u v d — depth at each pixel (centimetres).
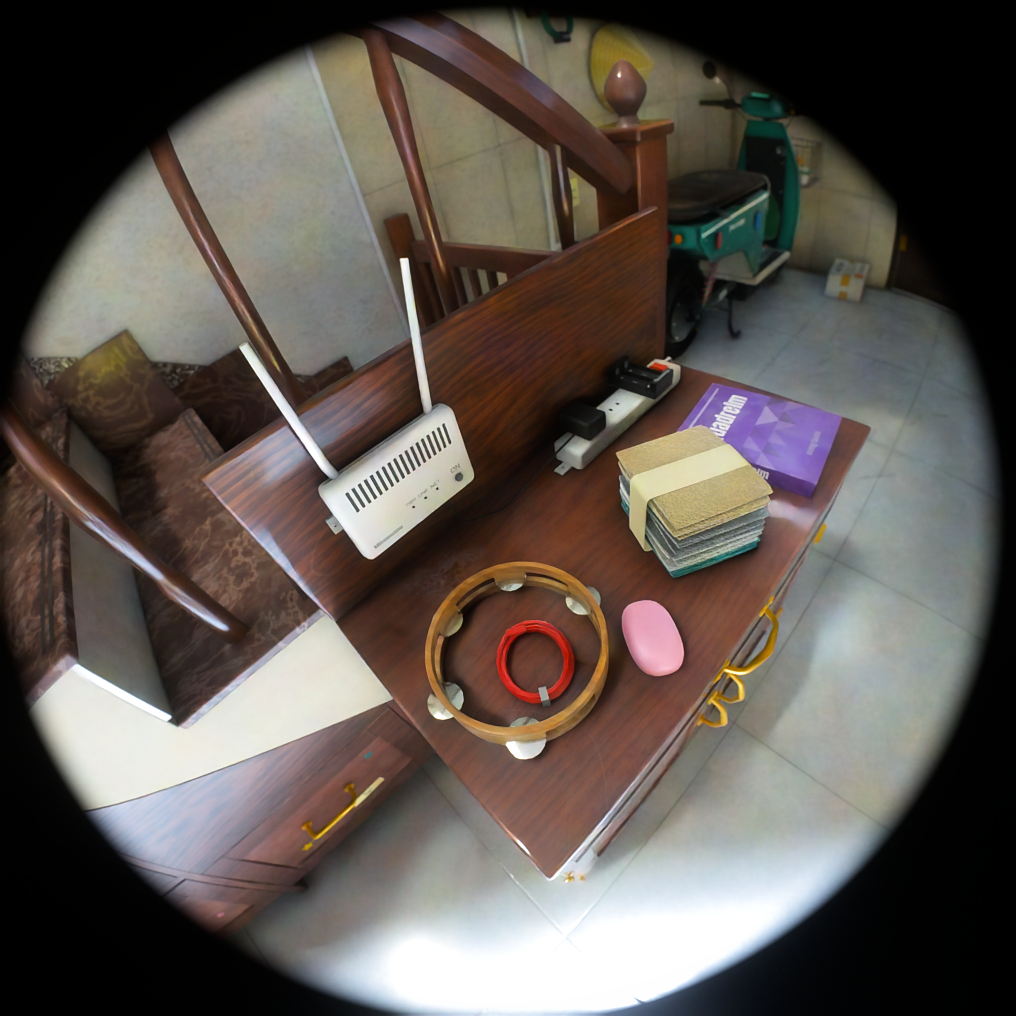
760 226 170.3
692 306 180.9
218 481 39.6
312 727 69.5
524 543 60.1
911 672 95.3
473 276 118.6
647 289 71.8
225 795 62.3
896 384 162.9
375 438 49.4
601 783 39.2
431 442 51.0
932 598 105.4
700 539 46.8
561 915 81.8
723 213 143.7
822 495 54.7
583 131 54.3
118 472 98.2
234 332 112.3
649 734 41.2
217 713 55.1
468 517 65.6
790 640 109.2
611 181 63.1
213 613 52.2
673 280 164.5
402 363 47.4
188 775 55.8
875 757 86.0
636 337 75.9
